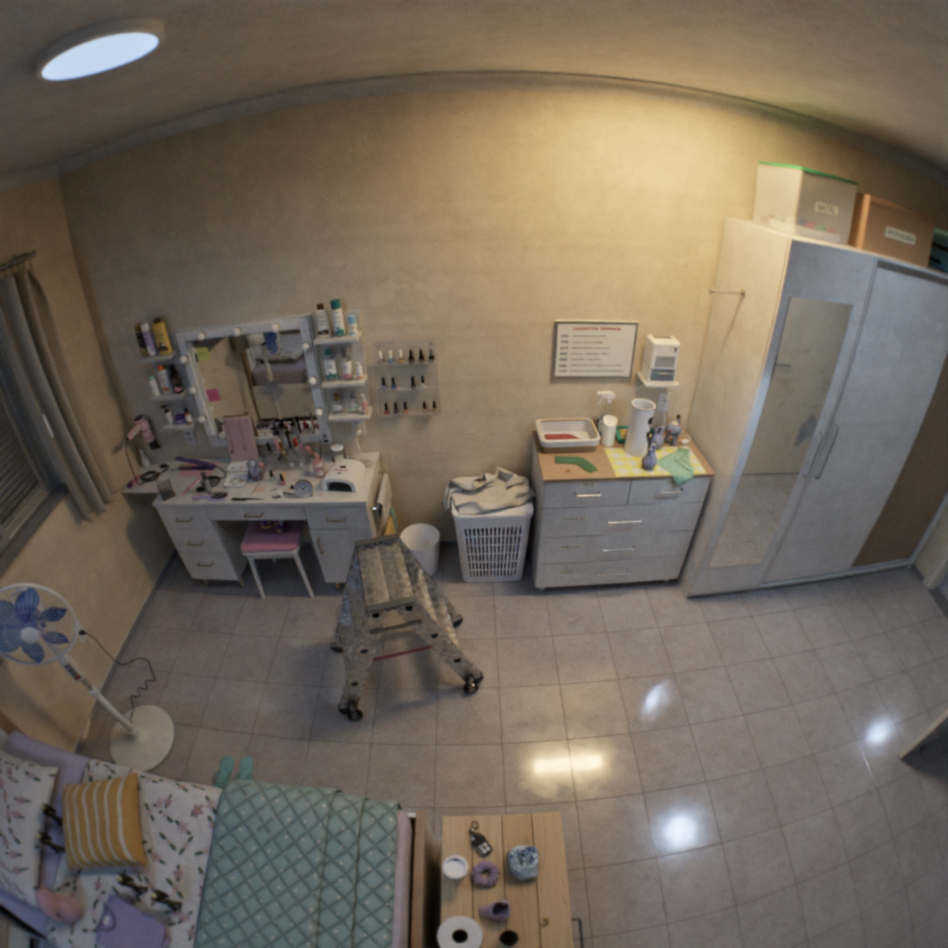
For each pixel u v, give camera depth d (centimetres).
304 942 95.9
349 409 262.2
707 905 136.2
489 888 123.1
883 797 153.2
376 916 107.2
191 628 263.9
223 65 106.5
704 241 212.5
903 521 251.1
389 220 208.4
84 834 104.9
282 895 108.1
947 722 149.5
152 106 131.2
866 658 223.6
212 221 202.5
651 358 234.2
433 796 189.2
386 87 172.0
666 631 259.1
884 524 251.5
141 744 193.4
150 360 229.9
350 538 260.1
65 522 207.2
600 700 226.8
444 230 211.9
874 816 146.8
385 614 188.4
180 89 120.1
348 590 224.5
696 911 135.0
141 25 53.6
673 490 242.1
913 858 117.7
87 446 209.3
